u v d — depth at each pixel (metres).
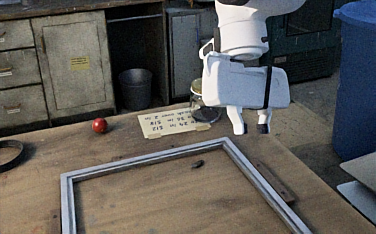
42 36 2.210
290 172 0.671
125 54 3.076
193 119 0.879
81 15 2.233
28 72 2.263
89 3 2.257
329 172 1.882
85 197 0.642
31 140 0.836
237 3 0.517
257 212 0.583
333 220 0.560
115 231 0.565
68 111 2.430
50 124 2.446
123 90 2.645
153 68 2.916
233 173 0.678
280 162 0.701
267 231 0.547
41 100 2.350
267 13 0.594
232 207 0.597
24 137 0.851
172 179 0.673
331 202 0.595
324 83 2.902
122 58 3.081
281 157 0.715
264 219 0.569
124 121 0.892
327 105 2.557
